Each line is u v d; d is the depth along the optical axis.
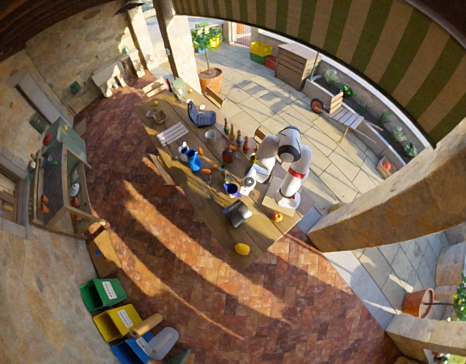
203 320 1.489
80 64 2.508
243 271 1.761
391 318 1.120
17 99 0.960
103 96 3.614
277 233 1.231
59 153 1.593
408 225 0.575
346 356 1.009
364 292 1.455
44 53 1.437
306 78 2.957
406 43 0.254
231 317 1.506
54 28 1.192
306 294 1.577
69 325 0.651
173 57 1.986
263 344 1.311
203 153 1.578
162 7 1.236
